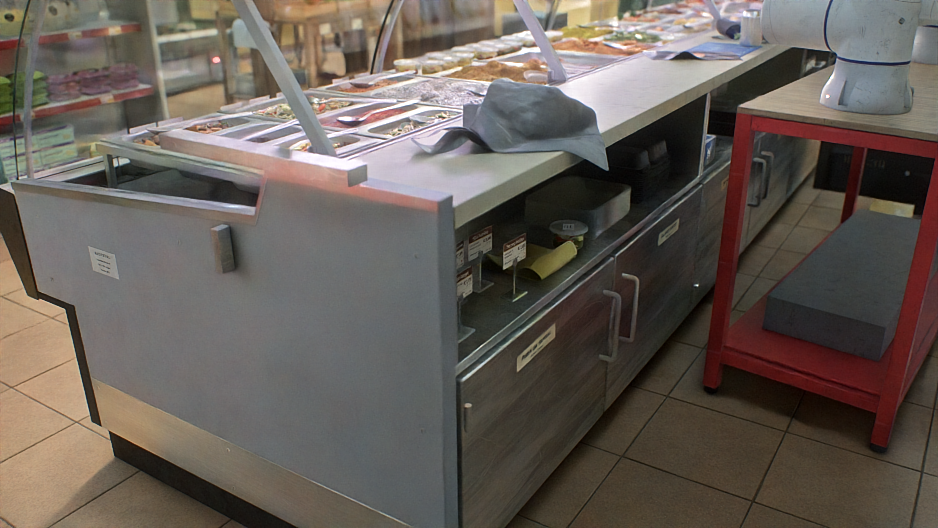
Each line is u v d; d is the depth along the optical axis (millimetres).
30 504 1783
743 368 2096
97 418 1884
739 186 1944
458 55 2737
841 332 2073
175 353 1595
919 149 1668
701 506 1767
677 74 2099
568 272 1614
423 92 2231
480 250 1523
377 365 1278
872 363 2032
